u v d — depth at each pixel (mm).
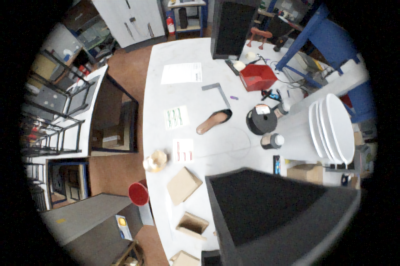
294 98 592
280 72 656
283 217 90
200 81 607
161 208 431
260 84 516
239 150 505
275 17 1113
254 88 552
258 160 489
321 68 730
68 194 916
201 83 604
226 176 409
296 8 1084
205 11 1667
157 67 651
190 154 500
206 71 631
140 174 1255
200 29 1720
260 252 52
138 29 1419
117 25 1133
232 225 121
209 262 299
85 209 549
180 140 518
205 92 587
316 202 77
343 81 162
